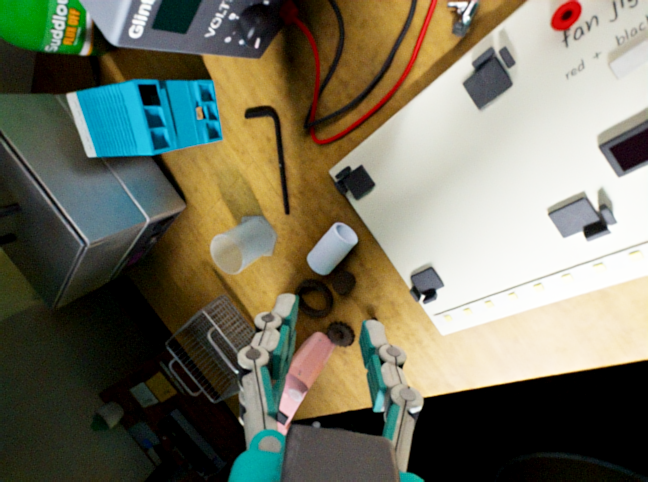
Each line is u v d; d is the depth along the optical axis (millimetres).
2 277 903
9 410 1107
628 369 993
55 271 352
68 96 290
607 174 195
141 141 268
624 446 1094
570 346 255
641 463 1090
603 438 1116
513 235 232
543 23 182
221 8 198
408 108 231
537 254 229
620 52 173
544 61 188
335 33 244
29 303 1218
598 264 214
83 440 1198
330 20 242
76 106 292
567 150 199
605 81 180
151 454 1229
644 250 200
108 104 269
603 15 171
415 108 229
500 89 199
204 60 307
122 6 159
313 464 88
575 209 206
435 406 1407
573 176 203
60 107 338
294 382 330
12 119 302
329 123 274
